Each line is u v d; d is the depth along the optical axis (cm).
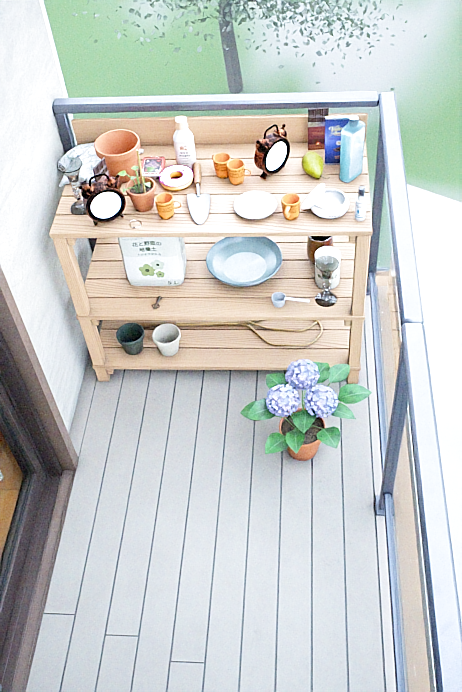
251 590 231.0
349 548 237.7
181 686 214.4
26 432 240.8
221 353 279.1
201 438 267.4
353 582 230.6
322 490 251.3
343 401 247.1
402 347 187.0
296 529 242.9
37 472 252.0
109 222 234.0
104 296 264.8
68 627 227.2
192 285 265.6
